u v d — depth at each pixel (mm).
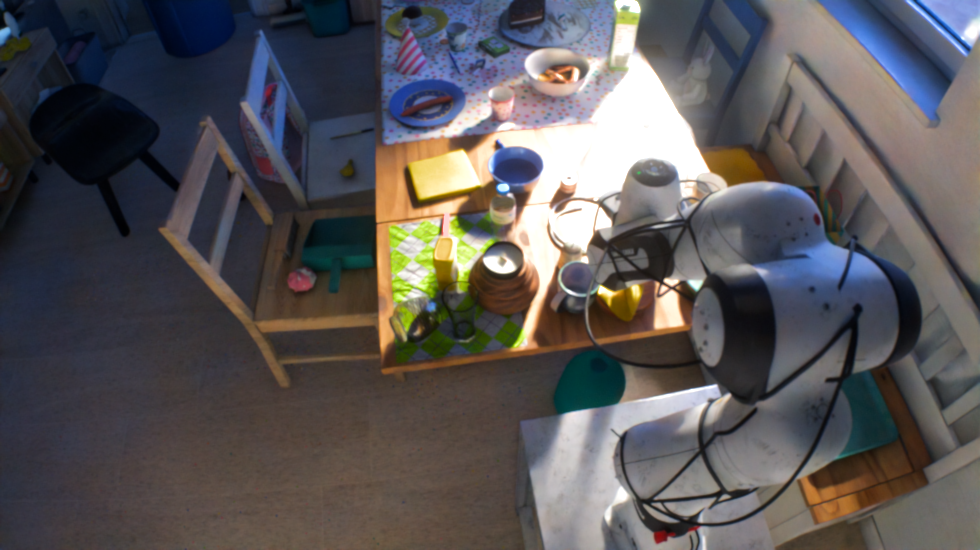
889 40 1383
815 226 499
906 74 1279
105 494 1651
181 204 1296
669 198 821
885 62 1307
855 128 1500
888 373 1440
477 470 1756
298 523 1640
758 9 1885
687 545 876
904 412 1366
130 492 1663
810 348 426
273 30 3376
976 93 1044
